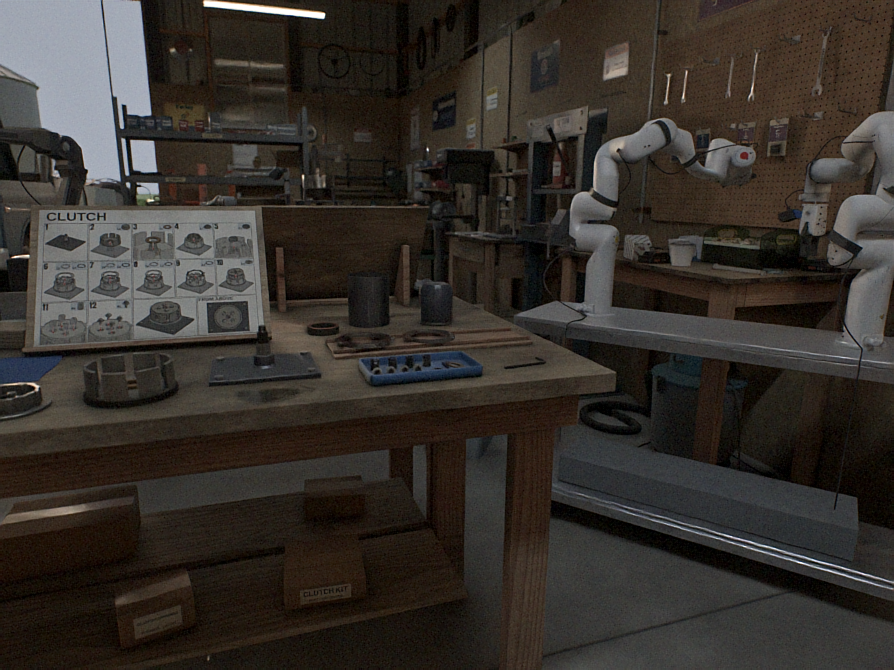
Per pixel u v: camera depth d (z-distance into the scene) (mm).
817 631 1662
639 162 3401
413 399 960
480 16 5717
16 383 896
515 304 5066
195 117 7363
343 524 1769
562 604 1761
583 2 3826
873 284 1635
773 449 2654
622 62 3485
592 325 1949
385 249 1684
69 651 1268
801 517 1779
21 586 1475
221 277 1286
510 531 1220
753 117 2613
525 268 3990
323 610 1402
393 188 7893
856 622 1699
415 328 1417
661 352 3327
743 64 2645
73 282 1197
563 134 3412
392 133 8182
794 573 1919
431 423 1058
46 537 1501
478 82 5512
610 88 3614
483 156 5134
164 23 7179
